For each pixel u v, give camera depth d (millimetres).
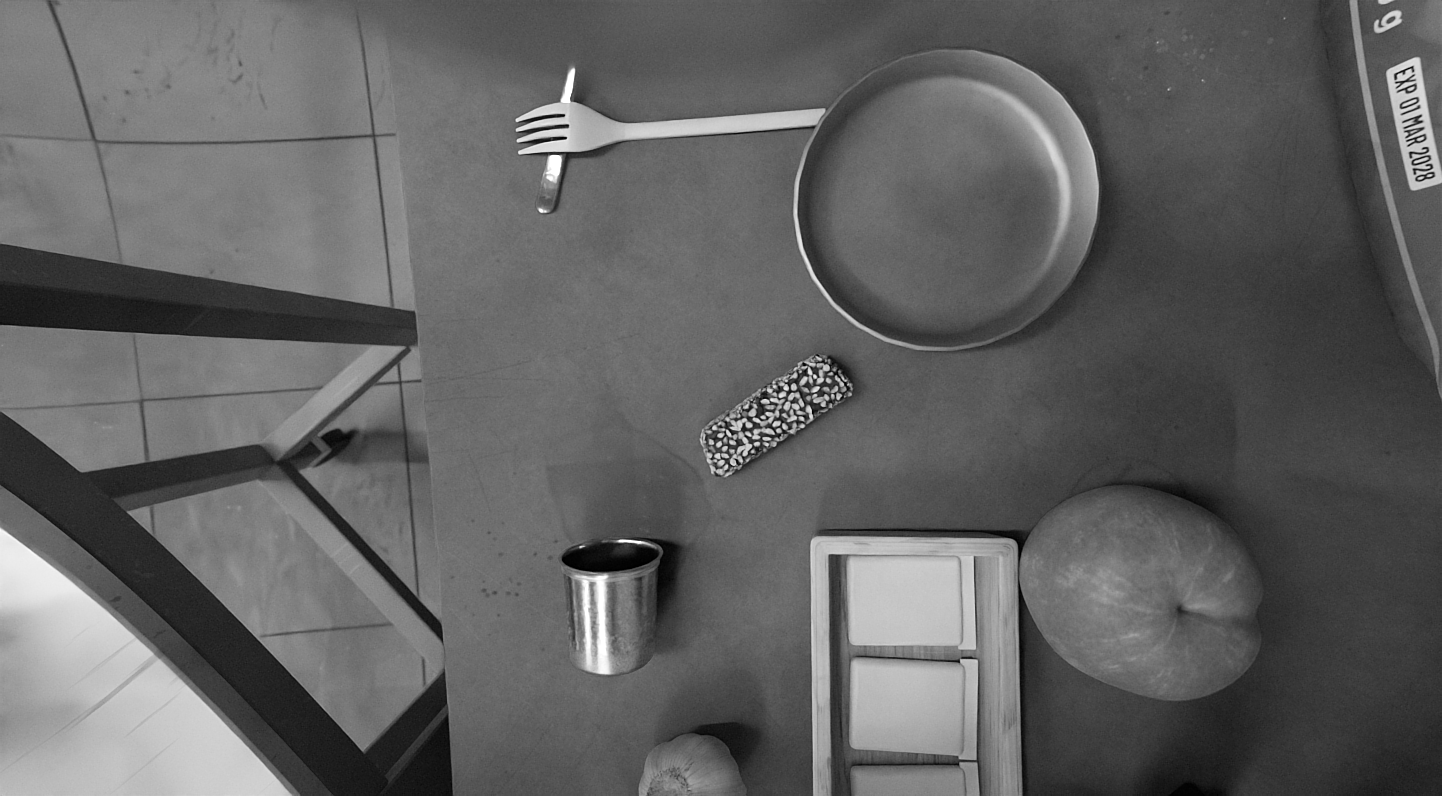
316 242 1281
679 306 370
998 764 349
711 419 372
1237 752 371
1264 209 362
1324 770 371
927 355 368
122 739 381
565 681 379
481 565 378
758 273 369
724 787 340
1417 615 367
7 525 380
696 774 339
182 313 632
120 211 1287
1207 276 363
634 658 341
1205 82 360
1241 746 371
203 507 1303
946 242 358
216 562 1306
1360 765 370
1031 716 373
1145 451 367
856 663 360
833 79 364
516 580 378
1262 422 365
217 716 380
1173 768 373
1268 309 363
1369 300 362
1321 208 361
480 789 382
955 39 362
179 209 1285
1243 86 360
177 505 1304
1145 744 372
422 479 1291
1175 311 364
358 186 1276
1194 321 364
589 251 370
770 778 378
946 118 356
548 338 373
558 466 375
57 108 1283
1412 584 367
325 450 1207
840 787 369
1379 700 369
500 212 371
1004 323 349
